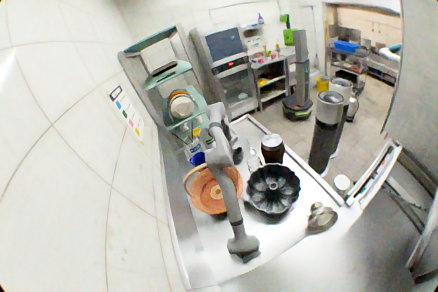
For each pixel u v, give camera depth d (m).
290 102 2.281
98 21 0.505
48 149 0.152
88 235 0.165
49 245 0.082
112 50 0.652
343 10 2.445
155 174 0.622
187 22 1.855
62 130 0.201
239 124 1.195
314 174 0.672
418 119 0.153
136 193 0.400
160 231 0.408
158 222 0.430
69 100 0.242
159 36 0.922
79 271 0.103
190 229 0.598
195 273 0.384
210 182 0.847
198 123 1.759
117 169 0.362
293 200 0.623
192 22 1.880
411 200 0.356
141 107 0.864
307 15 2.119
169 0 1.548
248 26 2.182
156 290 0.218
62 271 0.076
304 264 0.421
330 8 2.584
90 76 0.366
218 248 0.585
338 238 0.434
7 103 0.063
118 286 0.147
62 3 0.173
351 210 0.486
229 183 0.439
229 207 0.445
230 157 0.415
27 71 0.104
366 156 1.392
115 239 0.222
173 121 1.193
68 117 0.228
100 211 0.226
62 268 0.080
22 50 0.076
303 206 0.602
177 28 0.740
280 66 2.518
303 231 0.522
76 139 0.239
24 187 0.081
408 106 0.177
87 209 0.195
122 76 0.706
